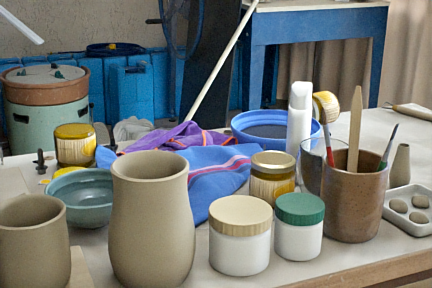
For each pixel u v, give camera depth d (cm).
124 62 365.0
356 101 83.8
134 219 66.7
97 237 82.6
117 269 69.8
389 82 317.9
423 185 100.5
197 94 300.7
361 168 86.1
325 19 272.5
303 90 94.2
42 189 96.4
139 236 66.9
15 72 303.5
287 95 418.4
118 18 386.5
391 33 309.7
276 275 74.8
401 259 79.5
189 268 71.8
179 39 408.7
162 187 65.5
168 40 327.5
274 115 126.9
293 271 75.7
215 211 74.6
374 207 79.9
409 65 294.6
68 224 82.0
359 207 79.2
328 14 272.2
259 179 89.5
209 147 105.4
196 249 80.2
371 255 79.6
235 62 395.5
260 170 89.1
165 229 67.2
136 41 396.6
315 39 274.0
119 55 362.9
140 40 397.5
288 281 73.6
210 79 254.2
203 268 76.0
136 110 351.5
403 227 85.3
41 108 288.3
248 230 71.8
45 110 289.0
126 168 71.6
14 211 69.4
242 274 74.0
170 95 375.0
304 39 271.6
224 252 73.5
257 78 268.1
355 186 78.1
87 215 79.5
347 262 77.9
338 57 356.9
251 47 261.5
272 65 398.9
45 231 63.9
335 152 85.1
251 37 259.8
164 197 66.2
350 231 80.8
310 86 94.9
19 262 63.9
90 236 82.9
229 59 265.6
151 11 393.8
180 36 408.1
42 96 285.4
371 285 79.5
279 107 415.5
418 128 127.3
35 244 63.7
